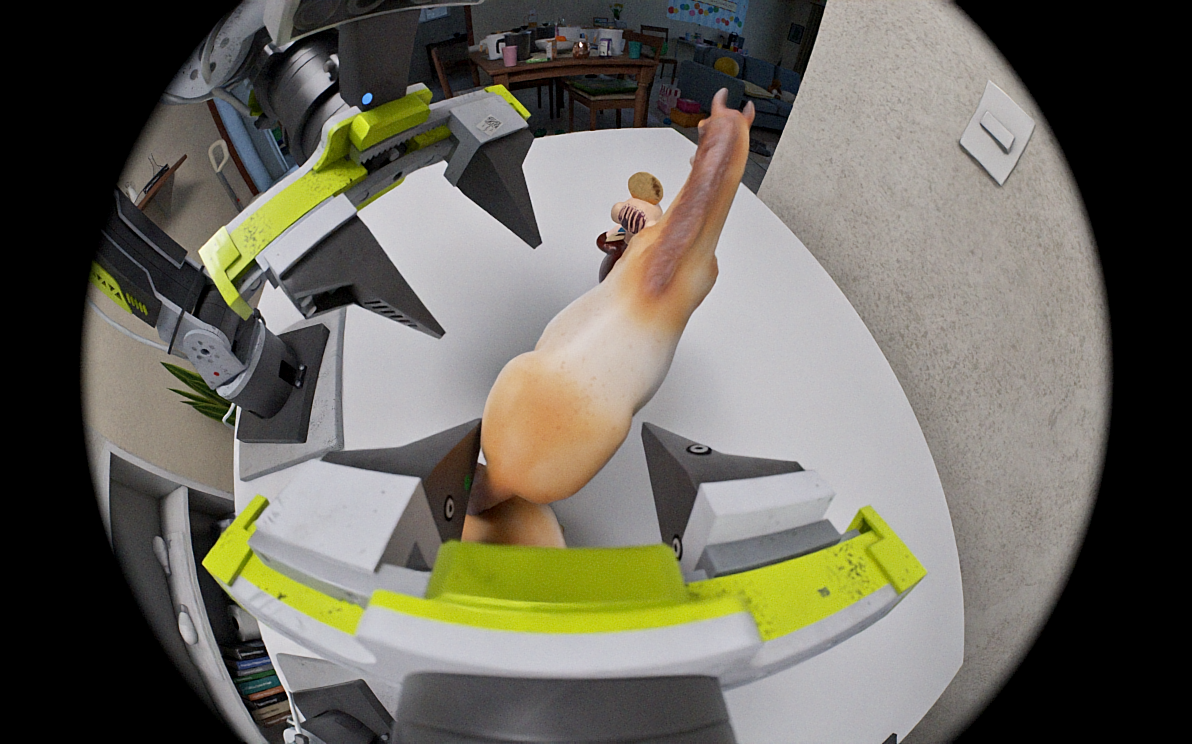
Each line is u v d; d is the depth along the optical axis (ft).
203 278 0.386
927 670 0.372
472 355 0.992
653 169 1.562
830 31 0.569
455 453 0.297
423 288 1.113
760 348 1.053
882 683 0.431
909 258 0.911
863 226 1.094
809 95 0.953
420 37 9.281
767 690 0.531
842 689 0.472
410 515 0.189
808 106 1.003
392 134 0.293
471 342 1.013
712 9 7.638
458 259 1.183
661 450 0.340
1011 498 0.448
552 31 4.059
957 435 0.824
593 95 4.901
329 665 0.439
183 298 0.309
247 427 0.710
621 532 0.780
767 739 0.421
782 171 1.412
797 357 1.046
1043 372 0.310
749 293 1.167
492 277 1.141
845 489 0.827
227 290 0.183
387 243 1.240
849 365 1.047
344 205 0.264
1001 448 0.551
